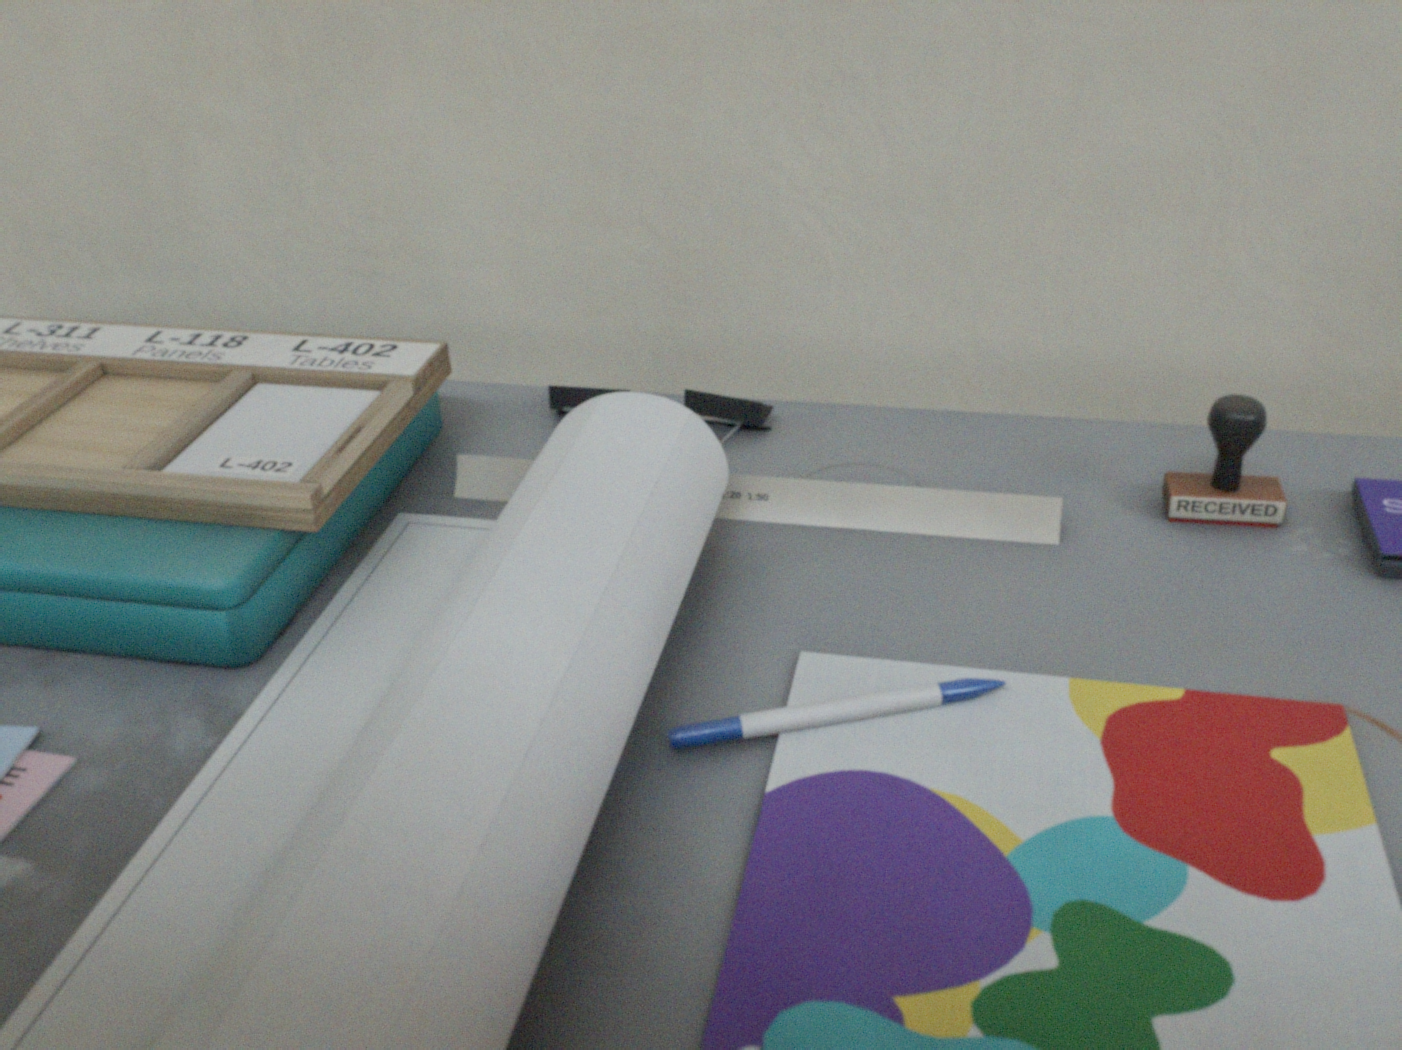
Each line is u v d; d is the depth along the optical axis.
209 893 0.514
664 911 0.500
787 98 0.794
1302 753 0.556
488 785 0.447
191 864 0.527
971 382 0.859
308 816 0.452
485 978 0.403
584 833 0.477
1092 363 0.836
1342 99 0.735
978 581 0.672
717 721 0.570
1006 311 0.831
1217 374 0.824
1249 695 0.592
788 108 0.796
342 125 0.859
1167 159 0.768
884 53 0.770
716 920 0.496
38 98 0.893
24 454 0.690
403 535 0.725
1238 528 0.705
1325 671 0.604
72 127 0.899
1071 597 0.658
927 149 0.792
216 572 0.614
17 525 0.655
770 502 0.728
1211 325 0.810
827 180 0.813
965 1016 0.454
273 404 0.722
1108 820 0.528
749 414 0.802
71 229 0.938
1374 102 0.732
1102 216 0.791
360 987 0.377
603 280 0.875
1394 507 0.687
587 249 0.867
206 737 0.593
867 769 0.557
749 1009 0.459
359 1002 0.373
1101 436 0.793
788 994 0.464
